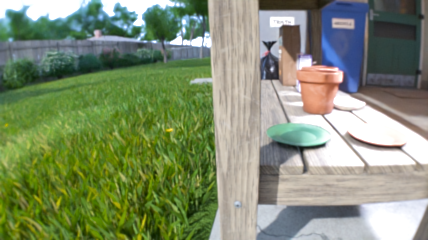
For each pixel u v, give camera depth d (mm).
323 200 402
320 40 1435
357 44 2124
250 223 391
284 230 554
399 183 363
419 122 1281
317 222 567
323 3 1230
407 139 420
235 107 334
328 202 401
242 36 303
